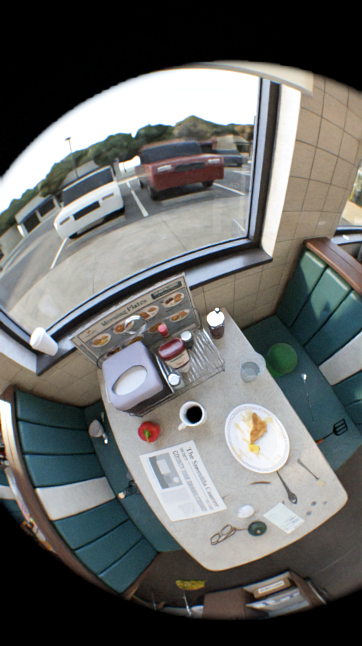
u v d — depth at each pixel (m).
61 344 0.495
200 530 0.375
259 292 0.940
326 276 0.679
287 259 0.807
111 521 0.381
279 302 1.175
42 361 0.451
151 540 0.448
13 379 0.325
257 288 0.897
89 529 0.223
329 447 0.777
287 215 0.554
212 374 0.683
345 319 0.683
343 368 0.798
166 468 0.496
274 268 0.821
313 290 0.808
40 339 0.375
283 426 0.572
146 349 0.530
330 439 0.799
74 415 0.696
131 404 0.442
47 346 0.418
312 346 0.970
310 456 0.531
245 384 0.668
